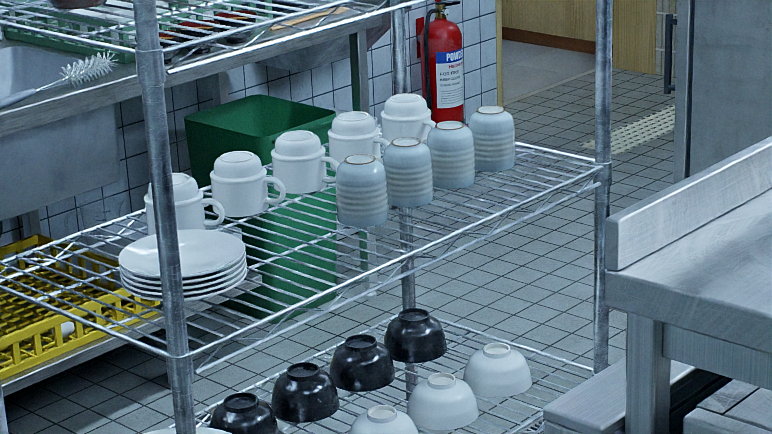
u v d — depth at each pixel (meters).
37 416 3.808
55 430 3.734
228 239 2.018
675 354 1.134
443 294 4.421
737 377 1.102
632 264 1.121
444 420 2.366
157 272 1.947
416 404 2.387
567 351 4.032
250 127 4.457
